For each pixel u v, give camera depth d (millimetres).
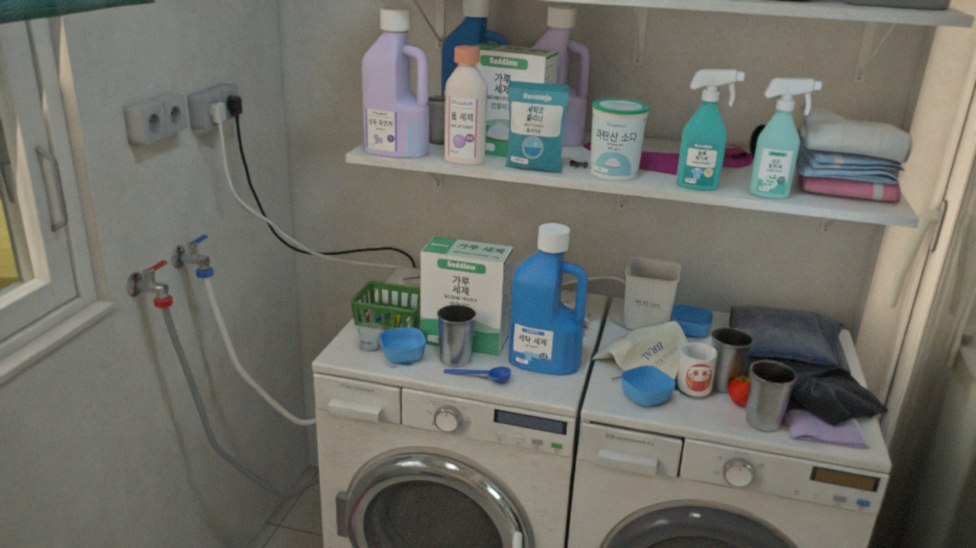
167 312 1758
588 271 2251
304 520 2556
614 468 1714
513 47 1833
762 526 1664
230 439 2251
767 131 1613
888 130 1610
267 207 2277
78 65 1506
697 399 1724
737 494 1660
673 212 2123
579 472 1741
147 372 1839
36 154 1488
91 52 1533
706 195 1660
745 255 2118
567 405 1686
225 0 1939
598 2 1568
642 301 1952
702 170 1662
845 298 2094
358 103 2233
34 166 1488
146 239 1771
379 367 1797
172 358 1927
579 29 2005
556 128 1714
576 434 1762
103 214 1626
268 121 2217
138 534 1890
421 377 1766
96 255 1645
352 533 1921
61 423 1591
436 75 2145
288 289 2473
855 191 1635
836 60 1883
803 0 1545
